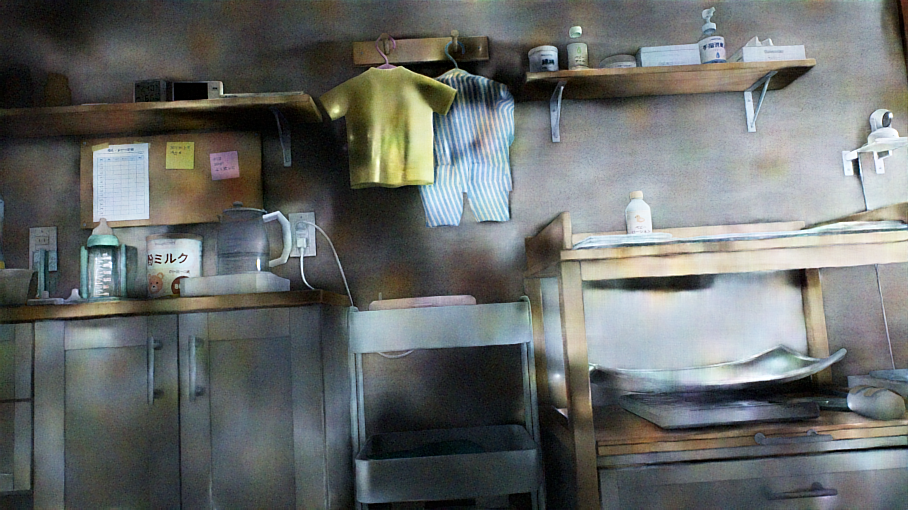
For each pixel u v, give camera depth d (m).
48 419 1.221
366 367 1.682
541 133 1.762
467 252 1.722
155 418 1.227
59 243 1.693
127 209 1.682
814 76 1.802
